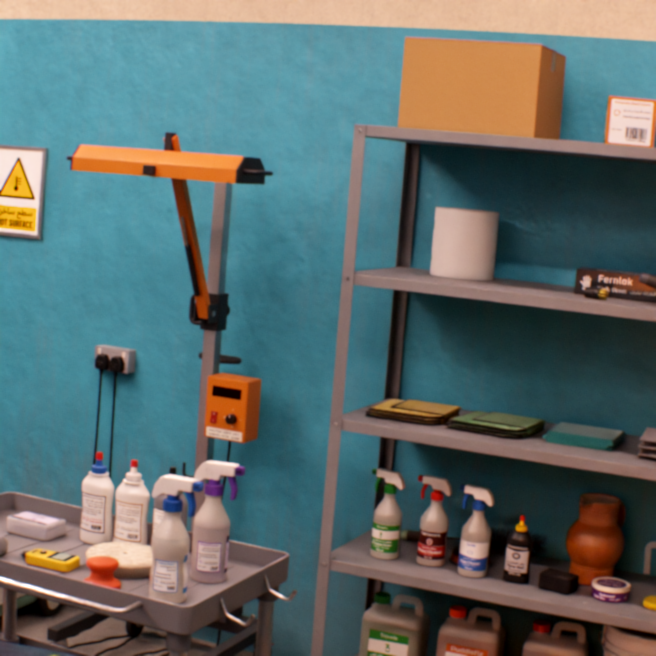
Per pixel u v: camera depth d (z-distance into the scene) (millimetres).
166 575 2478
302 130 4350
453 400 4213
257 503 4530
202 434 4397
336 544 4421
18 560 2661
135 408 4699
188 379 4601
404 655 4024
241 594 2535
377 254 4278
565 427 3837
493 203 4107
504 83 3669
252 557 2767
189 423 4614
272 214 4419
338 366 3861
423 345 4239
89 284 4737
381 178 4251
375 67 4228
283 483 4483
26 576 2488
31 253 4832
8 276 4883
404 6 4171
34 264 4830
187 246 4148
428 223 4199
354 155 3787
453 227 3923
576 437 3733
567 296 3649
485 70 3687
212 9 4449
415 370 4257
